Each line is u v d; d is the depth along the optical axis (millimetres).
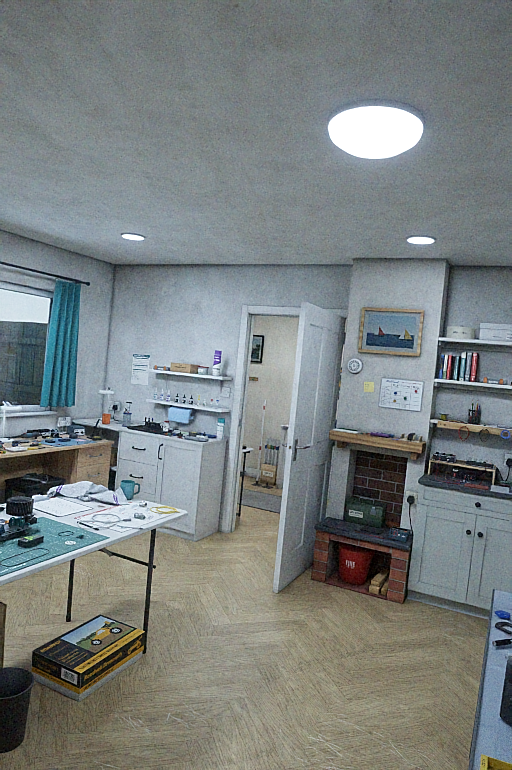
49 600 3204
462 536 3538
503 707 1267
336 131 1828
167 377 5153
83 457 4539
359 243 3622
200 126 2026
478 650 3075
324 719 2336
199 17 1361
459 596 3532
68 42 1524
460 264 3940
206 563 4068
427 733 2292
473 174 2225
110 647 2509
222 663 2715
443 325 4005
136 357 5330
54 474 4602
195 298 5028
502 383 3650
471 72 1485
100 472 4748
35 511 2568
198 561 4092
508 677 1263
